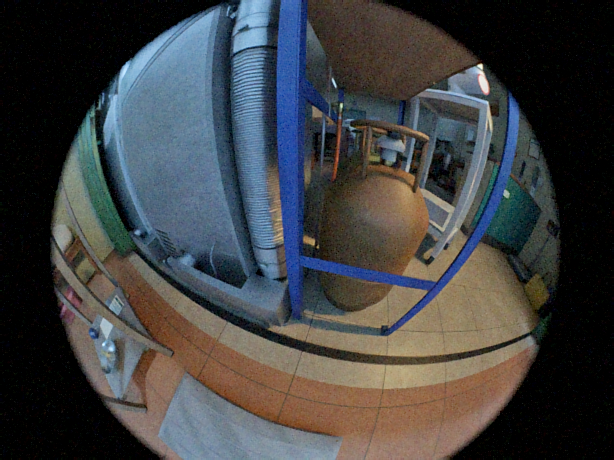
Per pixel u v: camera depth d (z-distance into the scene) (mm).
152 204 391
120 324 157
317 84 3882
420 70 142
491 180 556
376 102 4546
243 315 518
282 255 376
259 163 225
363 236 290
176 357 332
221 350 401
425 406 205
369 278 290
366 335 465
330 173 2025
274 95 158
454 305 496
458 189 1085
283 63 94
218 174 240
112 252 699
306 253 785
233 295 377
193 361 343
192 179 264
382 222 259
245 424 203
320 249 453
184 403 196
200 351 380
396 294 590
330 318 524
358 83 396
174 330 412
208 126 177
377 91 437
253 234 331
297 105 134
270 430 200
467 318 421
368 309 546
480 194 731
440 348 362
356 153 563
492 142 822
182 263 450
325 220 375
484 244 902
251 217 300
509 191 449
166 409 152
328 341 457
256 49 85
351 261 344
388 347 418
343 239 330
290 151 178
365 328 486
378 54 148
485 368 186
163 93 116
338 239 343
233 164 264
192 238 421
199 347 390
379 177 262
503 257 733
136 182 342
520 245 569
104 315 111
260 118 174
